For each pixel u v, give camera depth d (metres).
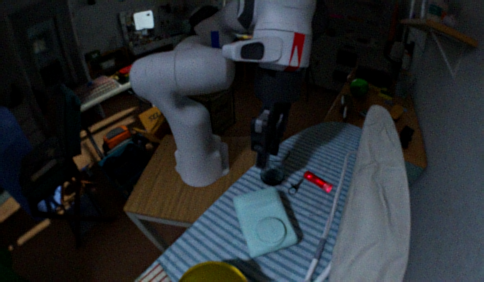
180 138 0.487
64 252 0.931
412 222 0.453
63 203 1.180
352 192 0.237
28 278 0.664
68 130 0.795
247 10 0.262
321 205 0.342
